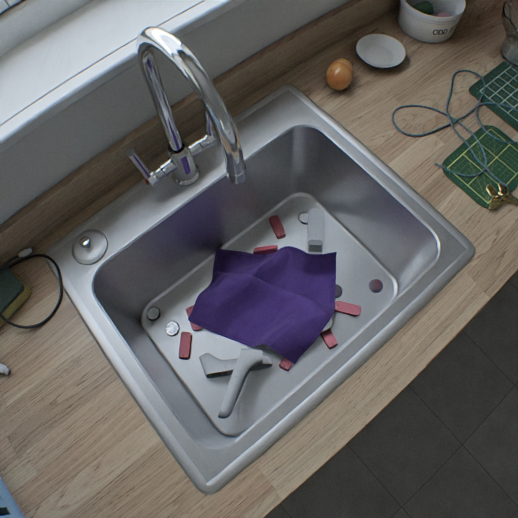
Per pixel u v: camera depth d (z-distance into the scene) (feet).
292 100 2.780
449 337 2.149
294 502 4.462
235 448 1.987
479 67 2.868
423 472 4.506
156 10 2.055
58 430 2.051
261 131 2.690
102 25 2.036
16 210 2.249
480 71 2.852
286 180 3.133
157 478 1.952
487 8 3.135
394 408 4.796
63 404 2.101
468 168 2.526
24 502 1.915
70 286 2.339
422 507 4.363
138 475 1.960
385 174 2.530
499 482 4.400
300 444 1.989
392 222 2.658
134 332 2.619
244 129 2.702
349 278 3.063
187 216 2.623
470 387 4.833
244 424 2.714
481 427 4.650
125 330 2.420
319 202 3.298
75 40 2.004
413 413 4.762
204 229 2.859
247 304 2.971
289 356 2.798
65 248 2.436
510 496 4.330
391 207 2.570
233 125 1.504
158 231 2.530
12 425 2.064
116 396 2.110
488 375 4.873
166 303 3.051
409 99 2.761
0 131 1.797
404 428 4.704
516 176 2.493
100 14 2.075
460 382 4.863
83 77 1.892
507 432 4.605
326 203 3.225
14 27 1.942
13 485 1.947
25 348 2.222
